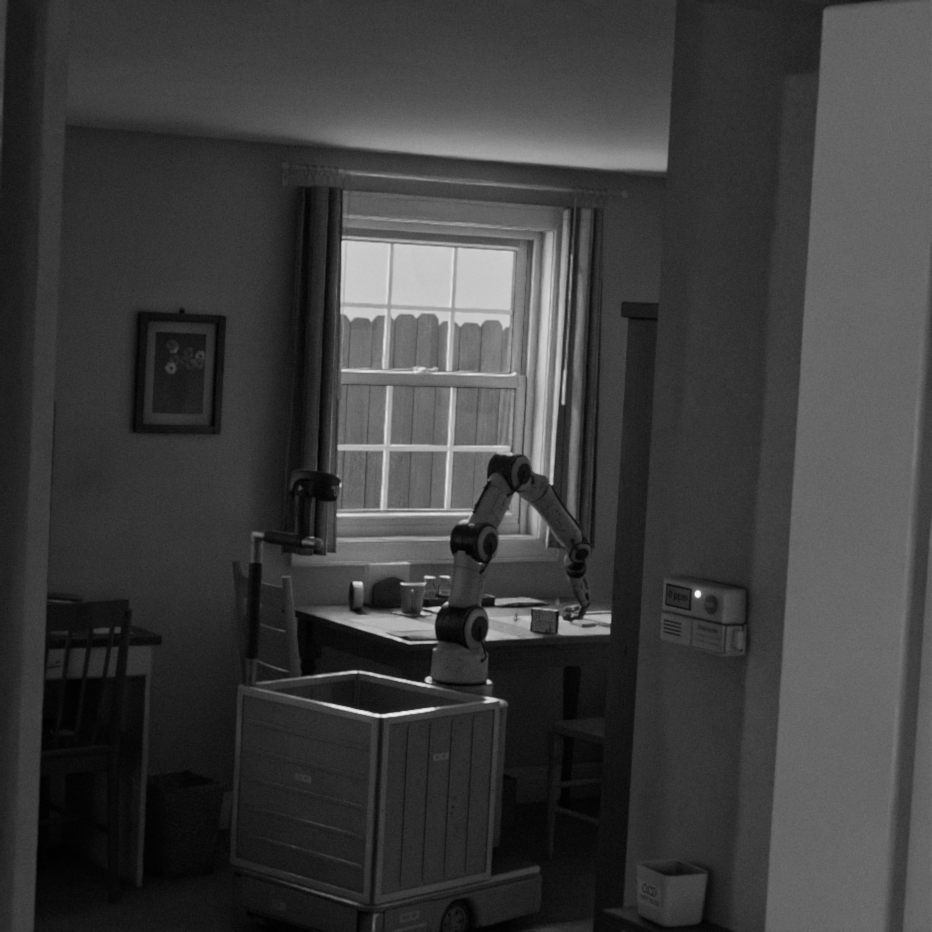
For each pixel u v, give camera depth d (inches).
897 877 27.66
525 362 330.31
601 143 267.29
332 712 248.41
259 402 303.70
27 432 74.59
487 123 244.81
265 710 255.44
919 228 27.19
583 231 322.30
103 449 292.57
